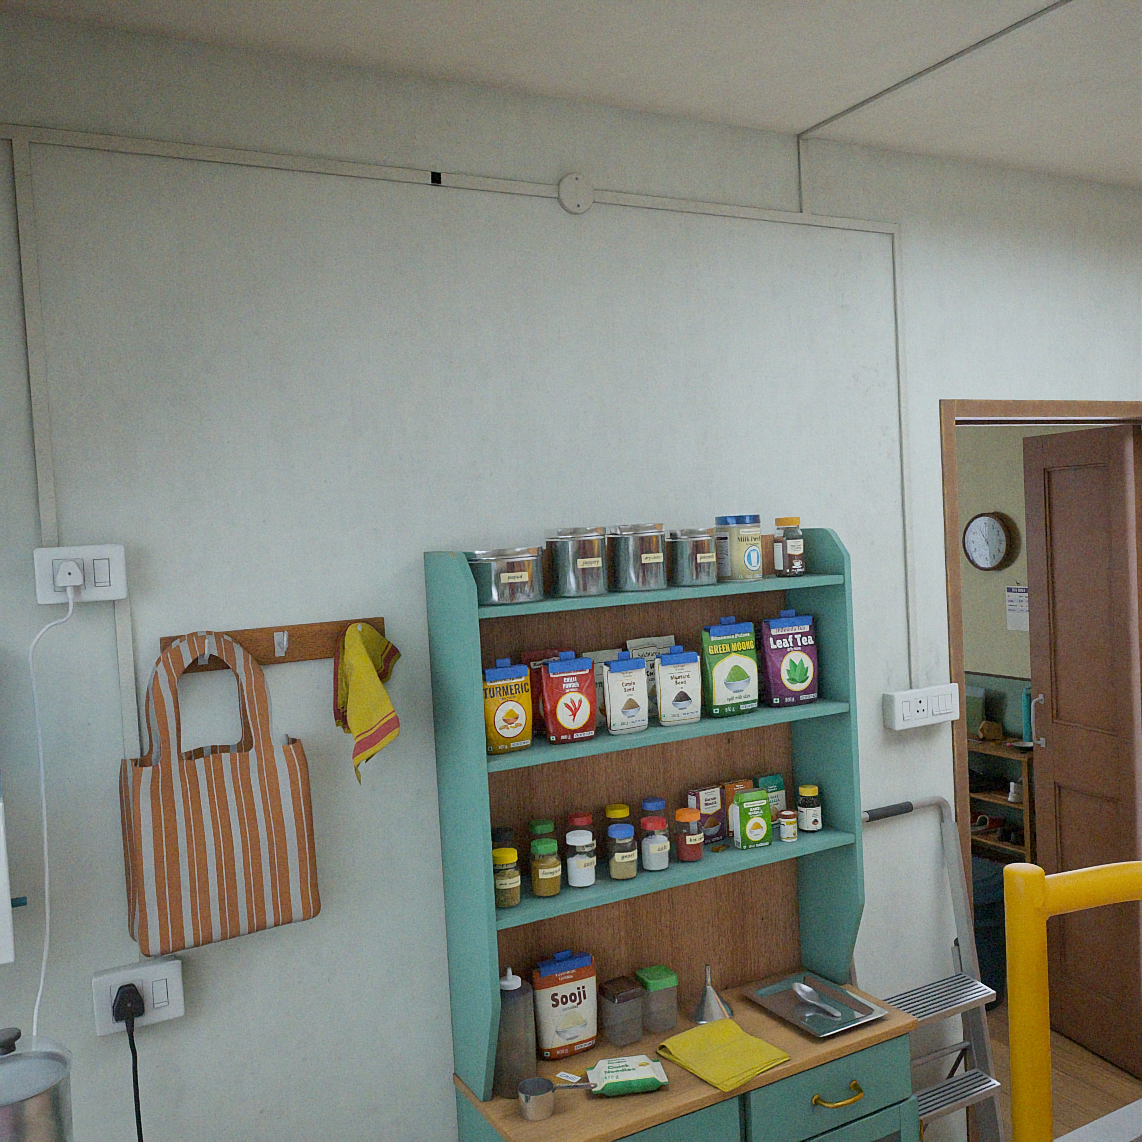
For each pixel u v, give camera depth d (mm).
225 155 1878
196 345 1869
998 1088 2615
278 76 1929
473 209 2110
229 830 1796
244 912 1804
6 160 1728
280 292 1935
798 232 2492
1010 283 2829
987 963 3918
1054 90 2296
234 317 1898
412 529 2059
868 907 2623
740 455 2423
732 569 2251
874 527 2616
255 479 1919
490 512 2135
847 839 2311
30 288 1738
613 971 2266
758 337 2442
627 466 2283
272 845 1828
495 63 2014
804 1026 2180
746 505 2433
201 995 1887
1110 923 3519
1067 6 1880
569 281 2212
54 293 1763
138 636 1831
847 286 2565
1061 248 2921
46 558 1723
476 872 1936
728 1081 2001
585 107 2224
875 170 2602
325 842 1988
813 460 2523
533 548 1975
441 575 1986
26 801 1754
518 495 2164
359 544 2011
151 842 1730
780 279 2470
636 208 2285
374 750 1875
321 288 1970
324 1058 1992
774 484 2469
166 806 1752
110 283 1803
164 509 1848
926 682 2705
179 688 1863
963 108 2373
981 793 5133
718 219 2386
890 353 2633
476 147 2111
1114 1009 3513
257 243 1915
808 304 2509
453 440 2096
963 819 2762
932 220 2693
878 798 2634
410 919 2068
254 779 1834
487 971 1923
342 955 2006
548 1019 2119
